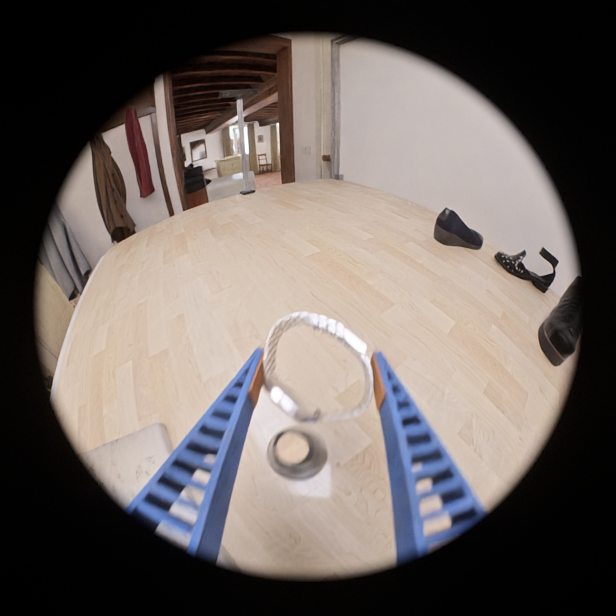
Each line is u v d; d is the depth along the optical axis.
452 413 0.166
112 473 0.088
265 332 0.259
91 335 0.239
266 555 0.073
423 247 0.430
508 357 0.203
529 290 0.326
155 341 0.242
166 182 0.918
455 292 0.312
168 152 0.806
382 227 0.502
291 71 0.771
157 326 0.263
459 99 0.295
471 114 0.304
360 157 0.854
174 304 0.299
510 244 0.453
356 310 0.284
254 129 5.497
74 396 0.145
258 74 1.441
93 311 0.288
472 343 0.231
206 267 0.374
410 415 0.063
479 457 0.119
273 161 6.962
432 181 0.625
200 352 0.234
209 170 5.876
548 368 0.165
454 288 0.321
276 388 0.088
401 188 0.773
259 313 0.282
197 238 0.484
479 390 0.178
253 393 0.081
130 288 0.340
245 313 0.283
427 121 0.465
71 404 0.134
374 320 0.270
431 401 0.182
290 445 0.081
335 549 0.079
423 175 0.644
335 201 0.670
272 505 0.115
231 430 0.059
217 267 0.371
